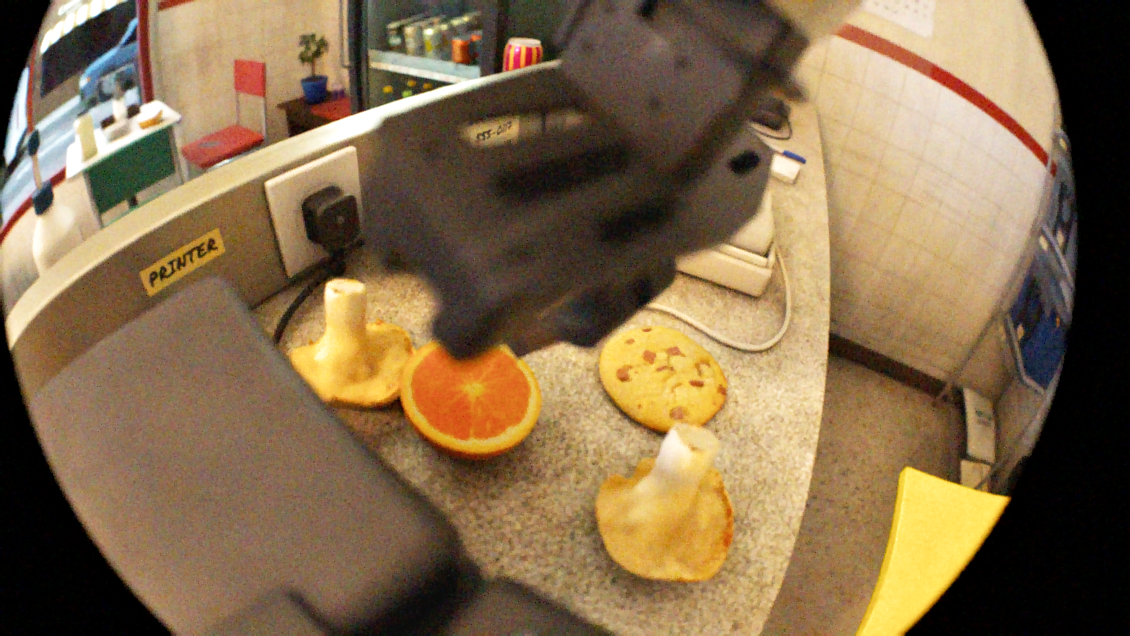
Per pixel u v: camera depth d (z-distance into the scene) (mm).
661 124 101
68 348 147
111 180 848
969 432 943
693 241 89
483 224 67
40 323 120
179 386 94
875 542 837
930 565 135
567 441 245
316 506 78
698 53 89
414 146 72
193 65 1786
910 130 1105
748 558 177
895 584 140
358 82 1494
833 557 841
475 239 65
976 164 964
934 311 1250
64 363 142
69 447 55
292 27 2261
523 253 67
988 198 963
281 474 83
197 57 1788
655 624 149
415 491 89
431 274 70
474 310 65
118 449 68
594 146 97
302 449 90
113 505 52
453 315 70
